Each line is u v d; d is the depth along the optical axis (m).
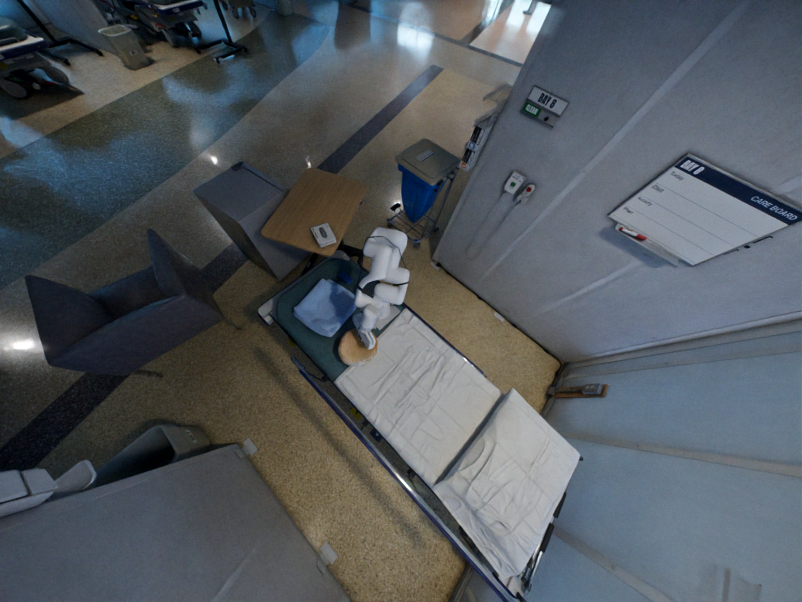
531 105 1.197
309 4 5.725
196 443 1.534
